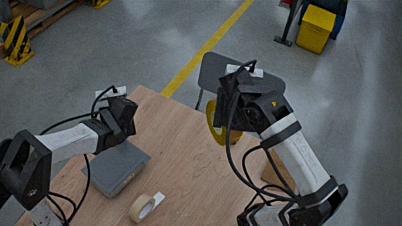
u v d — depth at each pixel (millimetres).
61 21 2918
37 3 2776
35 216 651
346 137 2243
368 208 1844
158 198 1012
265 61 2741
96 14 3030
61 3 2788
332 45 3060
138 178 1055
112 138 779
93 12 3053
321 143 2185
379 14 3815
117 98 819
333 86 2621
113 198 995
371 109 2481
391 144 2235
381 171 2052
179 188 1046
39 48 2616
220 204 1019
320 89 2574
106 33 2818
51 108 2172
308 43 2891
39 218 667
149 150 1135
